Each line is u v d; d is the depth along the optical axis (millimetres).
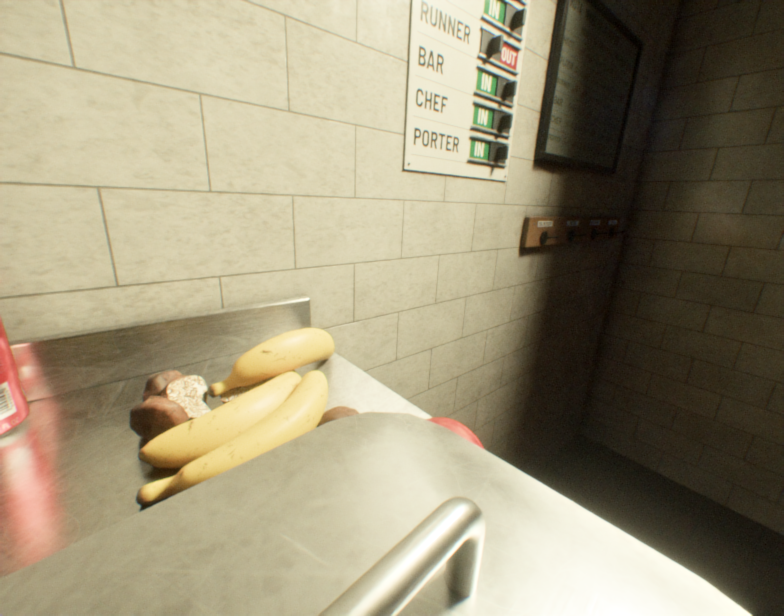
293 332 355
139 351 375
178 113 357
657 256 1249
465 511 73
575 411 1471
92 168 326
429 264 658
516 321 936
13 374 283
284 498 108
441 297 706
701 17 1069
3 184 293
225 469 221
